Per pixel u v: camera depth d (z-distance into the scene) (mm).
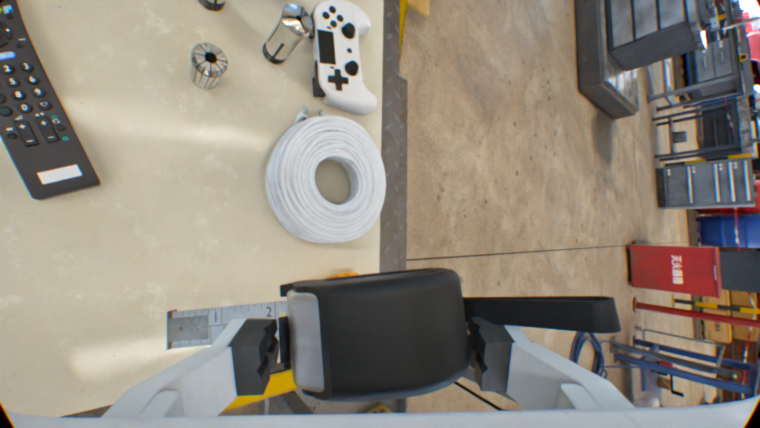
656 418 57
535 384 85
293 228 375
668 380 2732
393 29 547
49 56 276
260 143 389
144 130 315
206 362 82
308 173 370
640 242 3298
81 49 289
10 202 256
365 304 82
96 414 281
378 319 81
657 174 4113
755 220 4976
